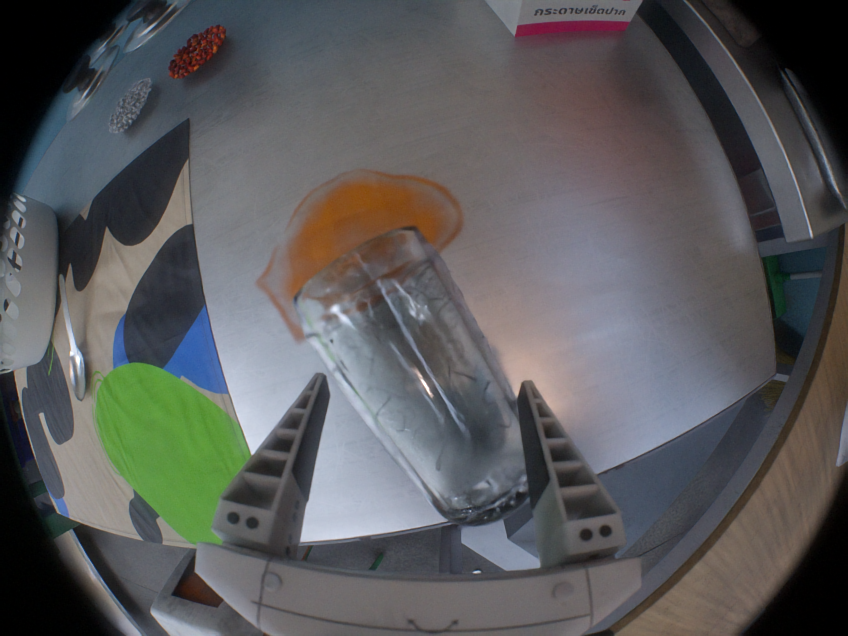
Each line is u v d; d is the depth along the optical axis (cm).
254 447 21.9
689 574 21.7
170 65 19.7
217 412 21.9
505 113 20.5
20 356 16.7
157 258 21.9
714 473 91.7
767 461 22.0
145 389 22.3
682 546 25.5
